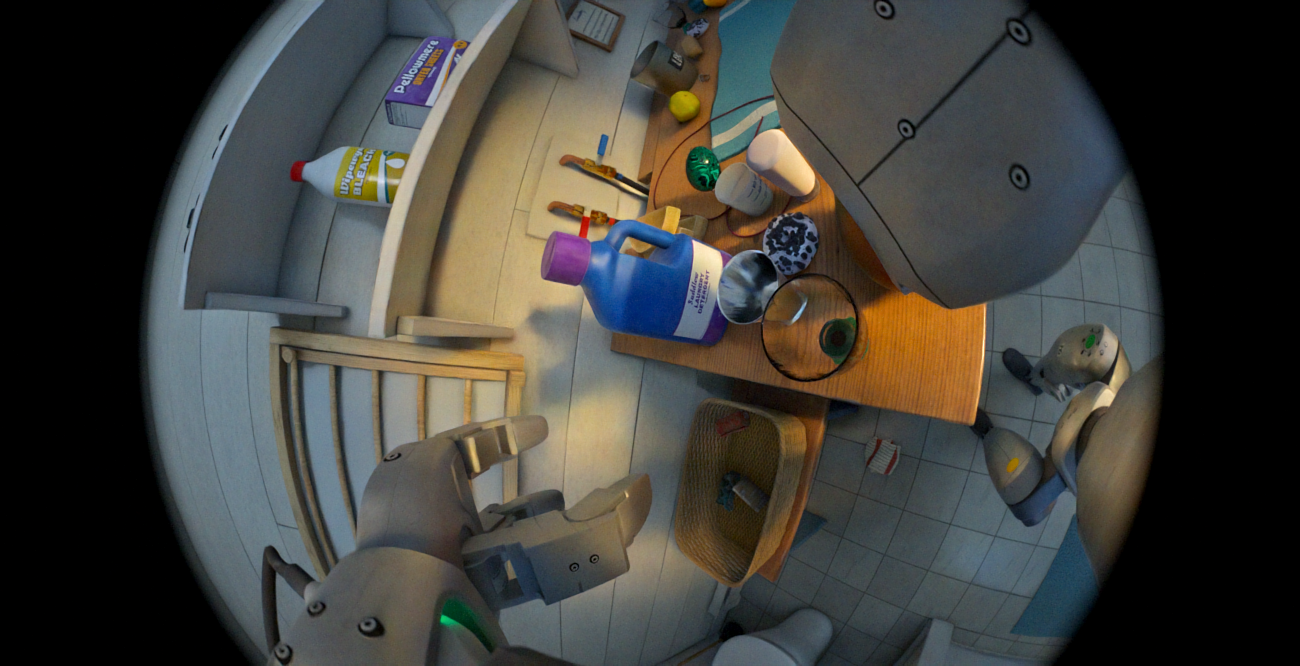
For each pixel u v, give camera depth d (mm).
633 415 799
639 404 807
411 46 323
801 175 287
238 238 130
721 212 469
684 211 551
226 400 181
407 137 400
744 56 422
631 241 546
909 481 765
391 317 256
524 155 559
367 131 339
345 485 364
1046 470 142
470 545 75
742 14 419
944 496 640
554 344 656
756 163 280
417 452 93
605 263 320
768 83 379
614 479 782
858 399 273
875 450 880
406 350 439
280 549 225
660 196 626
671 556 953
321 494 335
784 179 290
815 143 61
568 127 605
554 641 691
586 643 769
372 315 228
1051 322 375
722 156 465
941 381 202
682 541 859
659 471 872
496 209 546
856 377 278
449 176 420
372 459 420
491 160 519
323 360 339
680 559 984
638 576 873
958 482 610
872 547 808
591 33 570
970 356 178
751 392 926
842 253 300
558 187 599
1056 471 119
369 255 406
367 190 272
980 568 421
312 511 301
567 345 674
